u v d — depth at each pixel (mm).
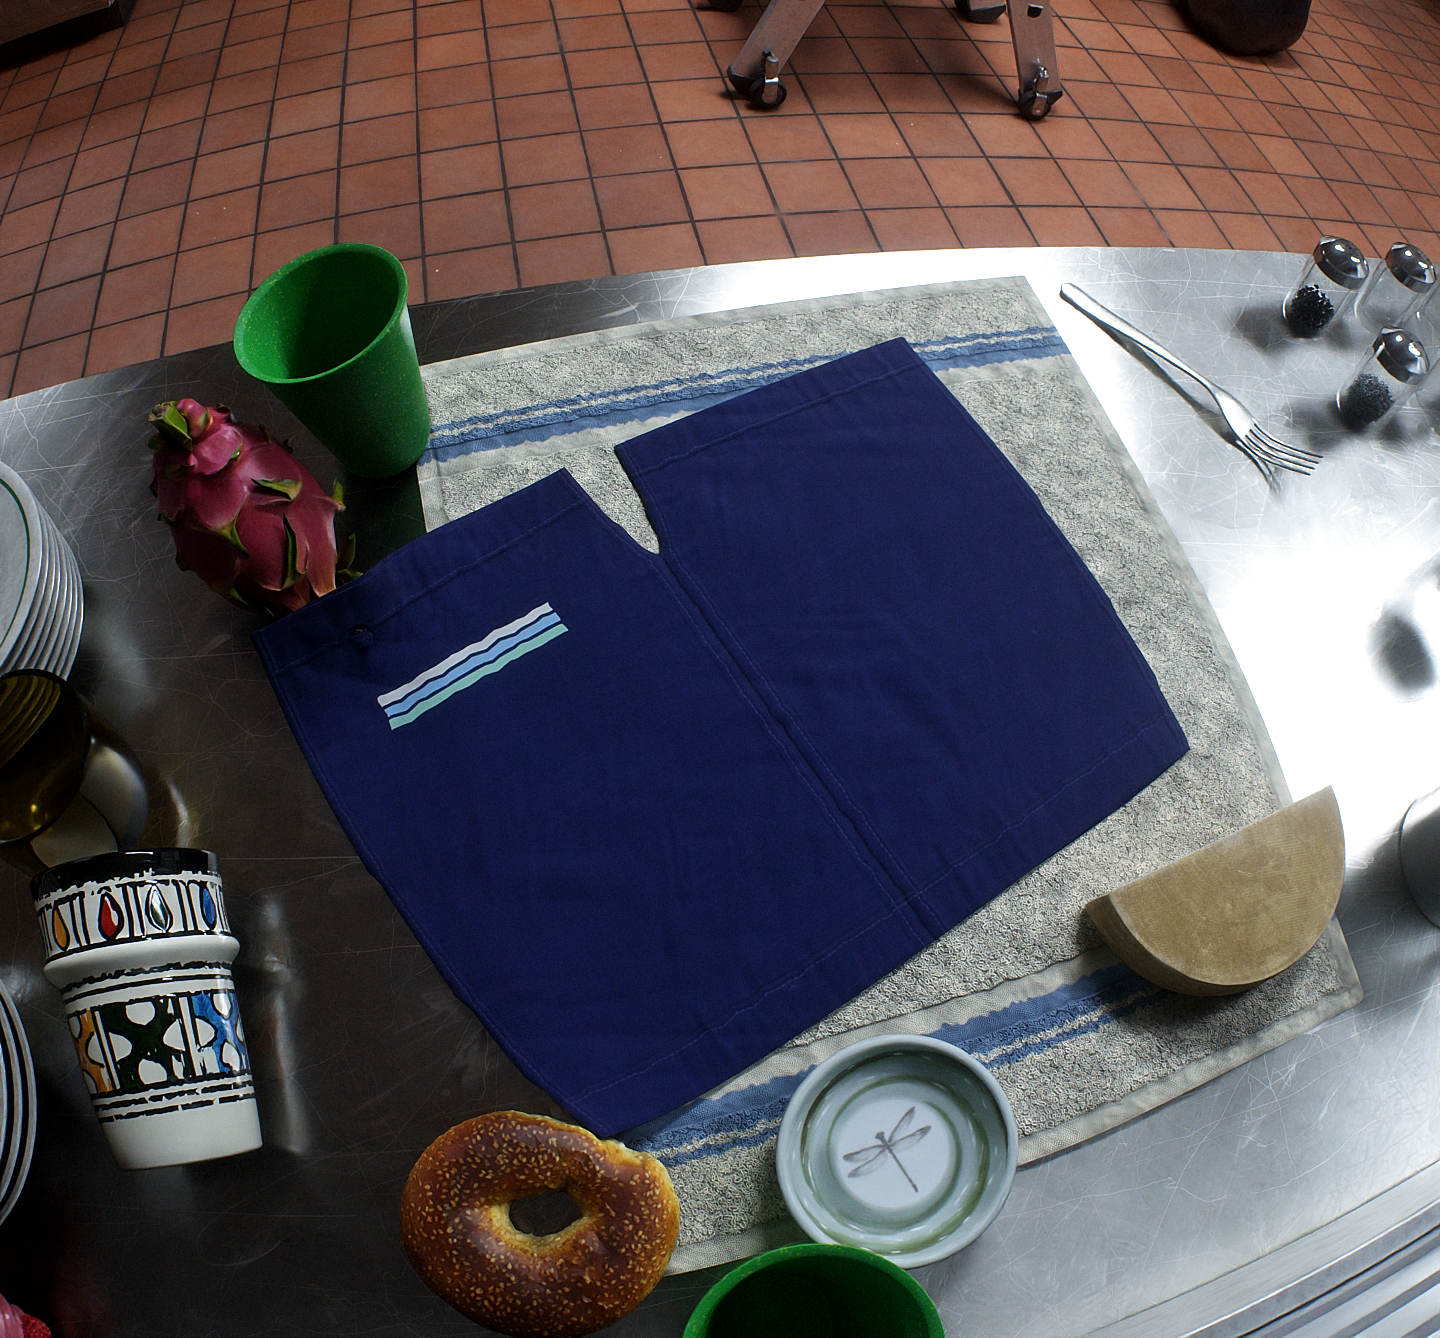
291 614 465
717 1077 418
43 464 532
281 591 463
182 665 486
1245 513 570
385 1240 383
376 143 1968
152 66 2119
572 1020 424
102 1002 342
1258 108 2323
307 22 2194
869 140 2051
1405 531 578
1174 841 477
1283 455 593
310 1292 369
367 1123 404
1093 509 555
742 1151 408
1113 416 592
